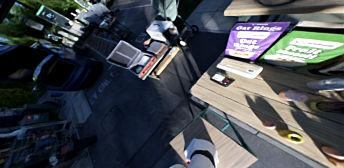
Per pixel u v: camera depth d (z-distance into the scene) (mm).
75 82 2747
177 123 1447
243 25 383
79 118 2973
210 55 1553
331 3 180
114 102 2378
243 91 533
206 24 1801
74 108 3391
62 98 4365
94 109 2722
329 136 359
